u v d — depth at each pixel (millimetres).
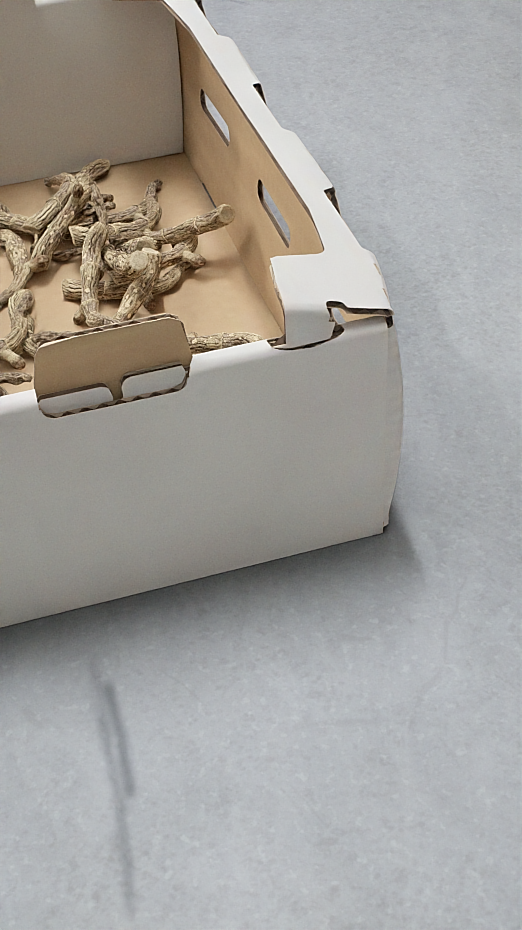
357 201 1099
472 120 1191
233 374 703
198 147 1113
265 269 980
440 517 822
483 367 930
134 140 1142
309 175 816
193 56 1073
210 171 1089
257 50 1315
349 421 747
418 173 1128
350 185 1118
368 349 718
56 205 1047
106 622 771
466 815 666
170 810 676
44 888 647
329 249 746
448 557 797
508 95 1222
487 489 839
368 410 746
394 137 1175
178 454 727
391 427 766
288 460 753
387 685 728
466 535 810
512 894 633
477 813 667
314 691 727
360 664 740
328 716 715
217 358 698
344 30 1339
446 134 1174
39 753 706
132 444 713
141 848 661
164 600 782
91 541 749
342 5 1384
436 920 625
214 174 1079
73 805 681
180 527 761
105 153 1142
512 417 889
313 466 761
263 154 941
